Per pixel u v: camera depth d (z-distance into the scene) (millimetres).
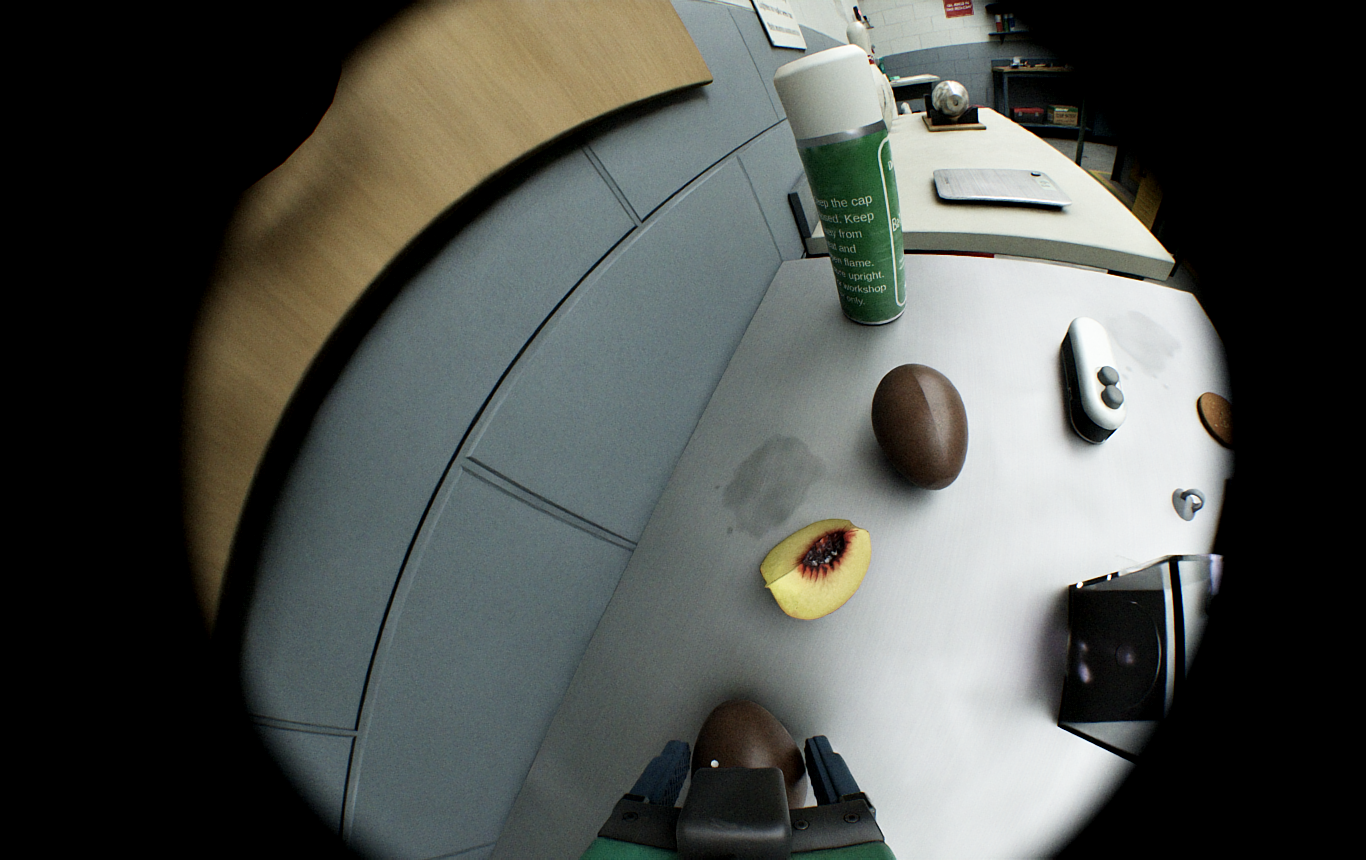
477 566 148
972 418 163
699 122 205
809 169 155
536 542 180
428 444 120
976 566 125
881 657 130
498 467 154
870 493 180
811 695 136
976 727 84
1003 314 178
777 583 146
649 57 128
